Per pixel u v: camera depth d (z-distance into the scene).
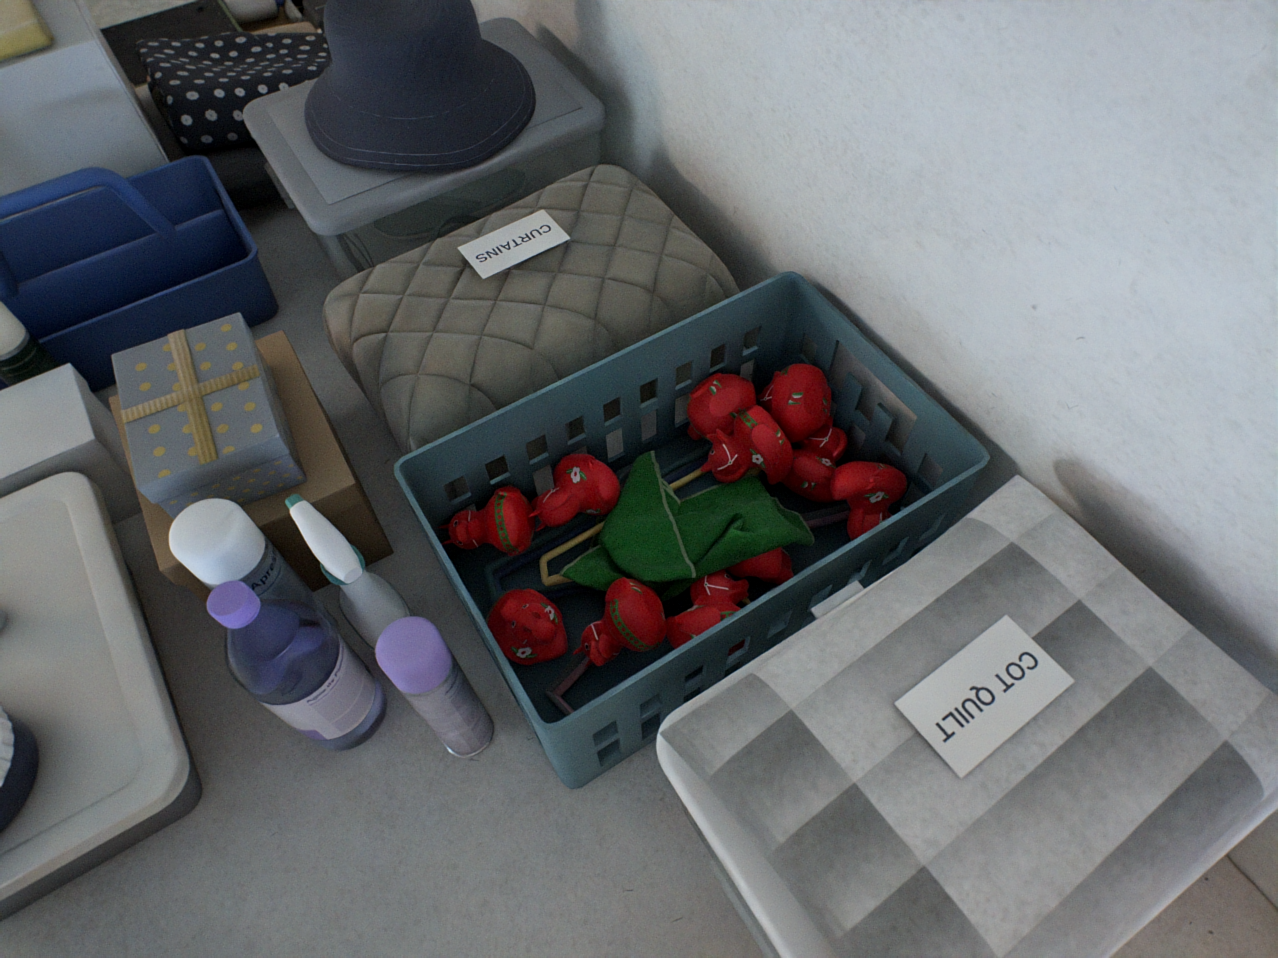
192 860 0.760
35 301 1.047
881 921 0.487
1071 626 0.577
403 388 0.824
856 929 0.491
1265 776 0.536
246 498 0.783
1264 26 0.427
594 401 0.849
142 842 0.770
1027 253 0.624
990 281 0.669
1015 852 0.498
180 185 1.163
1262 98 0.443
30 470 0.843
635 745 0.780
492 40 1.119
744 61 0.808
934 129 0.644
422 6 0.914
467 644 0.869
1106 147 0.530
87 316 1.098
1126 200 0.536
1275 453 0.530
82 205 1.114
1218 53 0.451
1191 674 0.563
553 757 0.697
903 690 0.556
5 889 0.636
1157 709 0.546
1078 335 0.619
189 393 0.765
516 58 1.070
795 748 0.541
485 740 0.801
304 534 0.668
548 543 0.916
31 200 0.959
